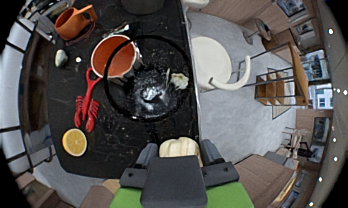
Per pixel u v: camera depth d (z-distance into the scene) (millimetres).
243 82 442
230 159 1455
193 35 1357
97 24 192
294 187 1083
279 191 501
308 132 1658
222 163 72
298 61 629
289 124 2189
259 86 1586
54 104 159
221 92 1425
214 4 1183
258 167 1131
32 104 202
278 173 786
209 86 556
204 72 539
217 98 1405
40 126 252
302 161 1605
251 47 1683
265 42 1717
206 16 1441
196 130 249
